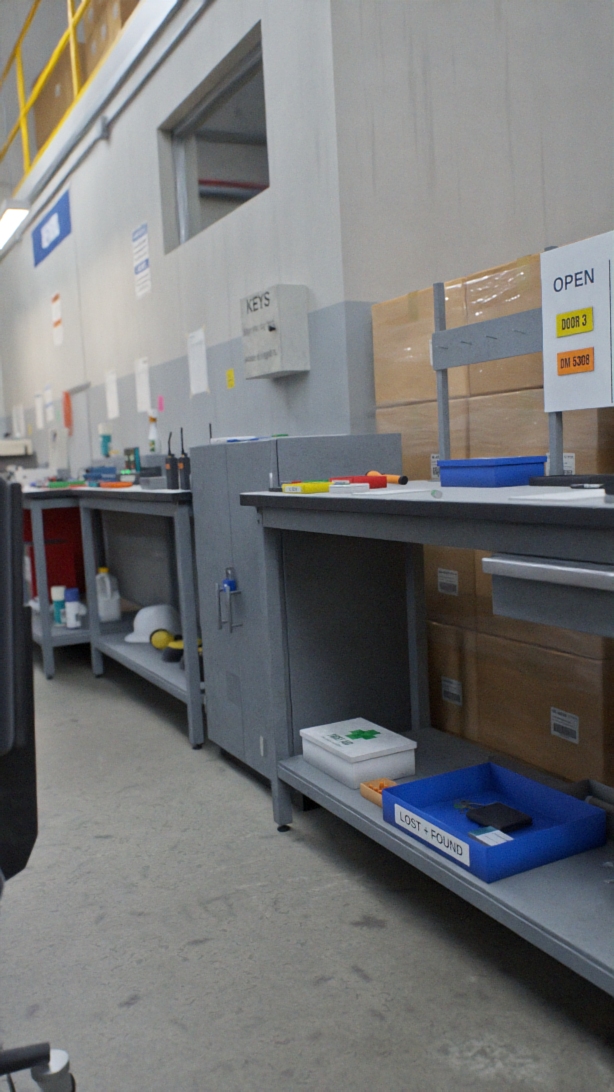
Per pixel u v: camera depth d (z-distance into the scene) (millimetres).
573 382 2030
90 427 5982
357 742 2278
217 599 2784
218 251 3890
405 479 2355
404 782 2215
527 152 3337
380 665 2662
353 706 2628
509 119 3290
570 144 3429
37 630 4552
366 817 2026
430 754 2407
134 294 4930
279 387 3503
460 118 3191
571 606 1393
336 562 2570
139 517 5229
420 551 2592
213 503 2851
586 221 3491
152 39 4304
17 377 7949
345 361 3053
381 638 2657
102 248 5368
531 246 3375
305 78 3109
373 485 2234
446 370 2467
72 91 7287
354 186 3013
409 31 3071
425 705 2636
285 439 2469
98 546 5832
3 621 1170
